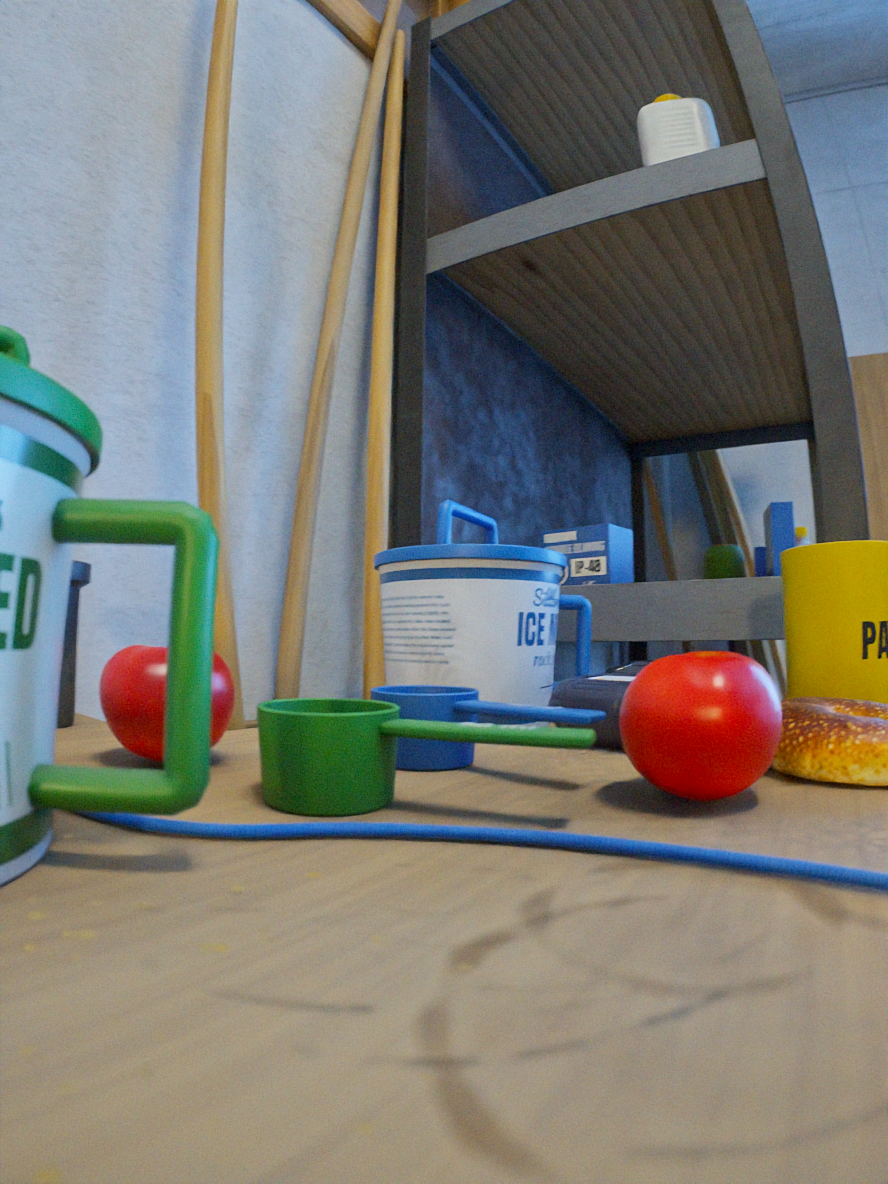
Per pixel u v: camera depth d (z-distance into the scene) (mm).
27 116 382
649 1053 75
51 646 145
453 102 862
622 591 555
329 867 157
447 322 805
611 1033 81
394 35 753
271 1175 51
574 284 798
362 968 104
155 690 247
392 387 798
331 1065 74
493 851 172
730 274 735
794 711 248
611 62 821
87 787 135
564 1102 66
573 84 879
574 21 745
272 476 622
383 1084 70
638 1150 55
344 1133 60
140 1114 58
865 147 1737
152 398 504
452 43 803
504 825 198
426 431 751
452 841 181
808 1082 62
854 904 114
